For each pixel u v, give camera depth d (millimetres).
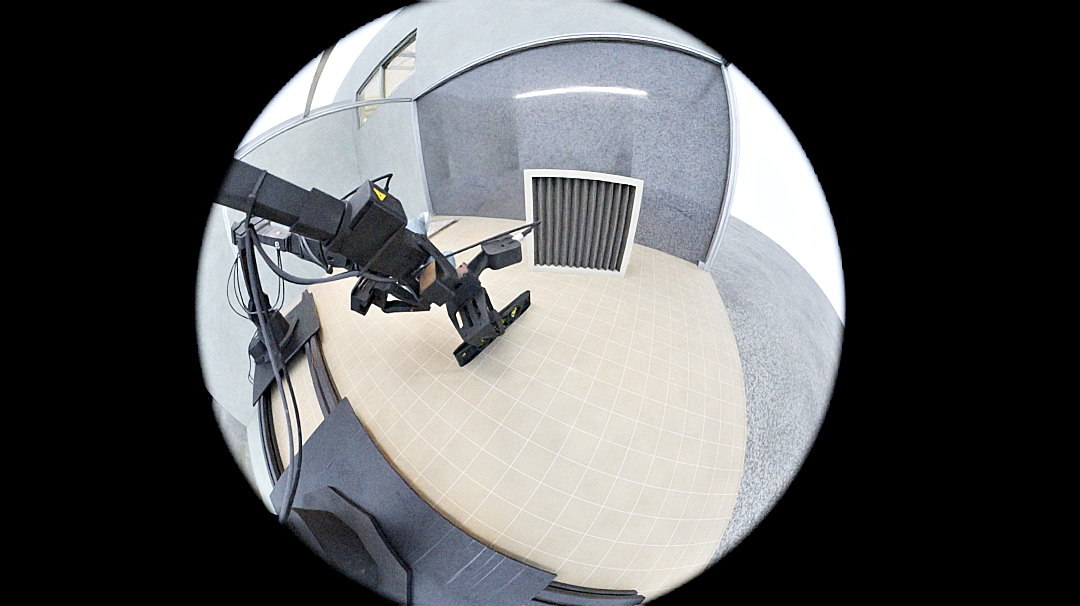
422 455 198
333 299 514
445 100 599
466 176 899
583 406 252
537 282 493
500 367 314
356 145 1169
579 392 270
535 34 216
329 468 114
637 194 341
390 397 265
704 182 376
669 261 576
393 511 101
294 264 1135
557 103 462
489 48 321
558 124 529
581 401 259
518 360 323
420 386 286
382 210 113
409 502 116
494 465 195
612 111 397
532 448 212
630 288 459
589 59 256
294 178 735
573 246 470
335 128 818
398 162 1092
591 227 429
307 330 327
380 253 142
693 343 307
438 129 751
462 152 805
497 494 164
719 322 337
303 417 190
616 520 117
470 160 820
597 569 59
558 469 187
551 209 419
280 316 289
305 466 94
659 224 583
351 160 1261
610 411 240
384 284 234
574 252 489
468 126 683
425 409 255
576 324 377
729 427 156
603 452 196
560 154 616
